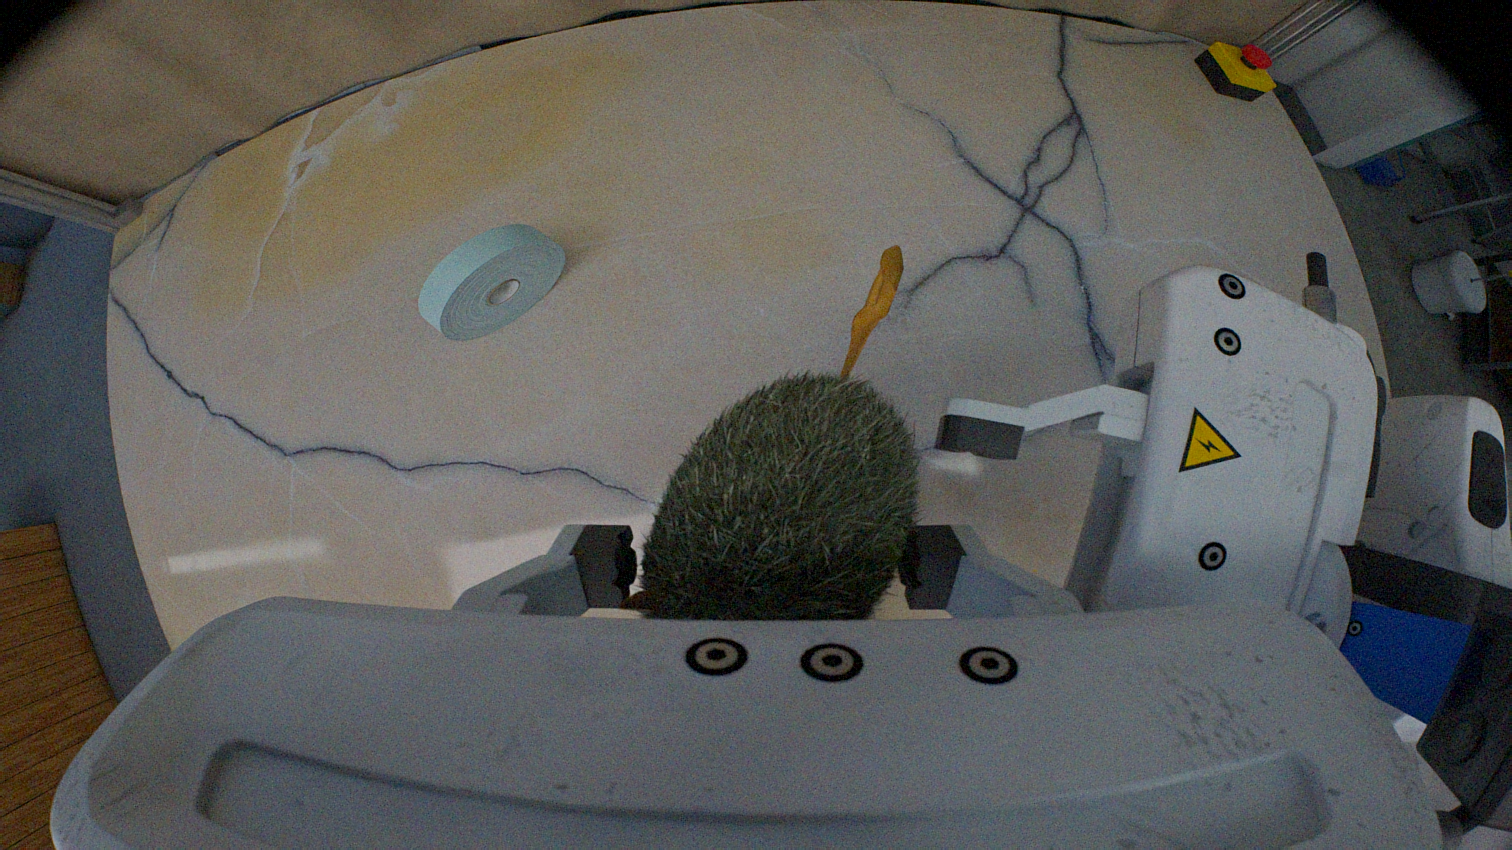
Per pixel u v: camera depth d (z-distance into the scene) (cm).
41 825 76.6
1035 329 42.0
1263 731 5.3
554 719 6.7
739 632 8.3
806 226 41.2
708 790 5.7
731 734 6.5
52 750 95.2
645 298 42.5
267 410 44.3
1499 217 71.1
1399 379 104.1
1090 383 42.6
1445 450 8.0
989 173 39.8
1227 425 10.3
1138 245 40.2
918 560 11.7
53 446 117.0
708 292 42.3
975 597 11.3
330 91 37.6
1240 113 36.1
